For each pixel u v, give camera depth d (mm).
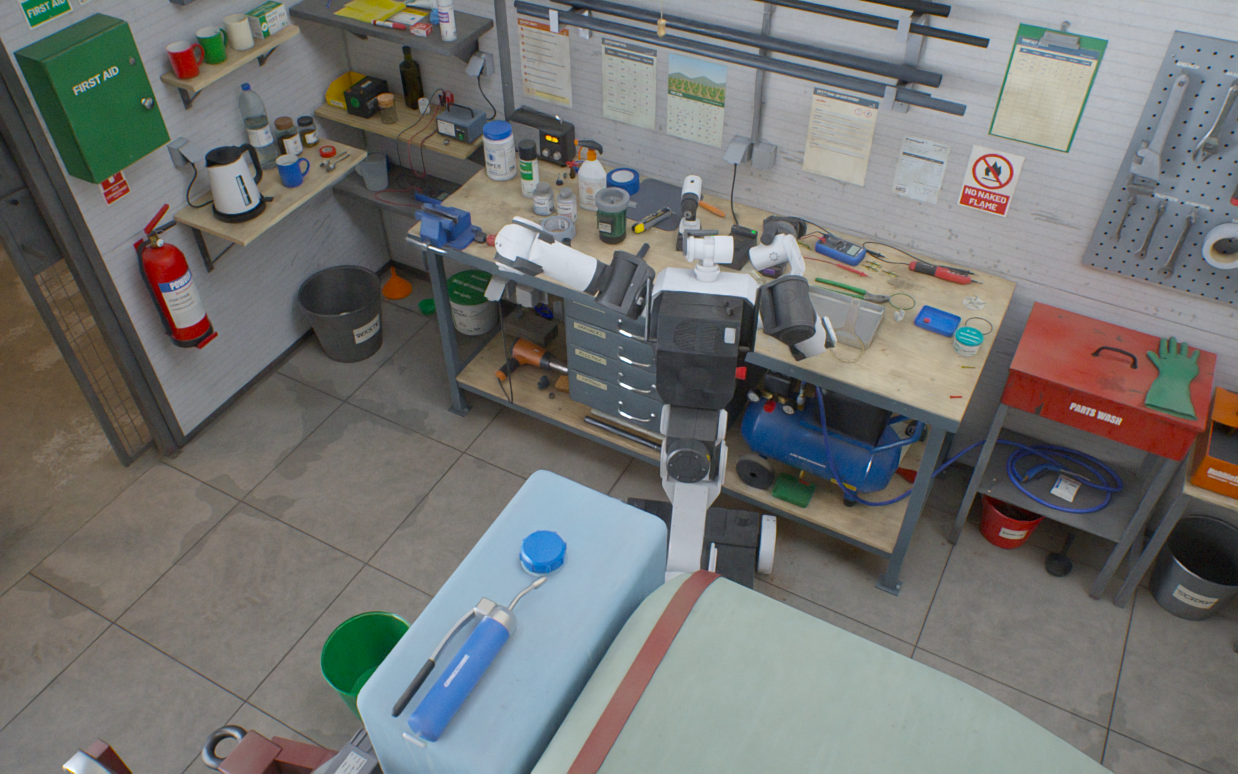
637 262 2465
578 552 1843
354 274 4256
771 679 1584
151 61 3191
